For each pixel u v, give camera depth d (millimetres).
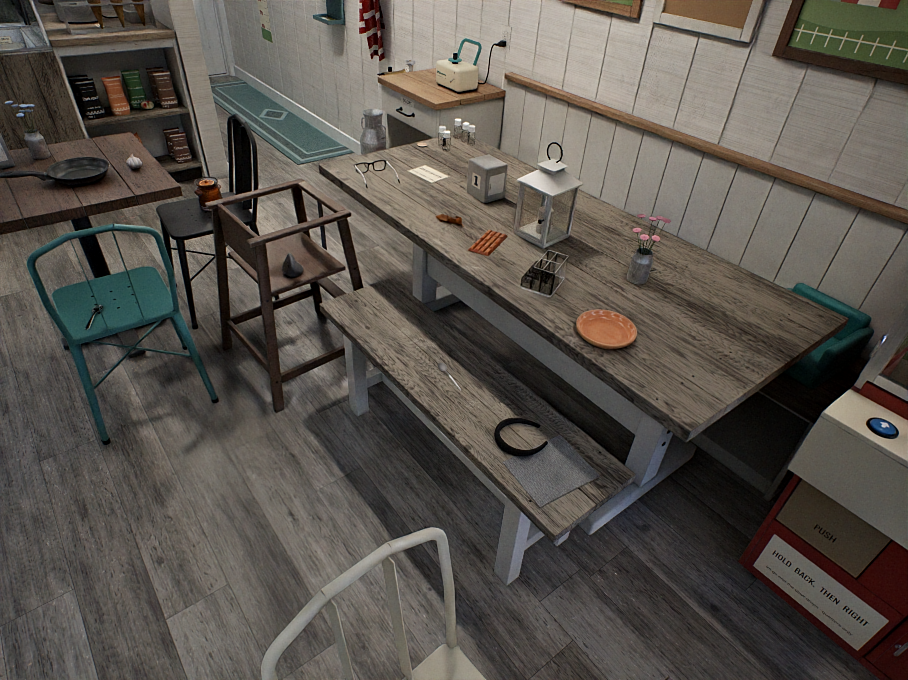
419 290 2789
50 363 2496
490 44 2954
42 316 2744
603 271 1834
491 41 2941
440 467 2142
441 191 2248
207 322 2760
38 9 3641
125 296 2124
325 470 2110
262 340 2672
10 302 2818
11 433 2192
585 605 1760
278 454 2159
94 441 2176
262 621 1685
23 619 1671
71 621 1670
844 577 1562
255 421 2282
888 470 1242
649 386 1422
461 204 2167
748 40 1975
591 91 2566
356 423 2295
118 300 2104
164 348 2601
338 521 1948
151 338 2651
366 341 1979
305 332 2731
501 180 2160
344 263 3223
